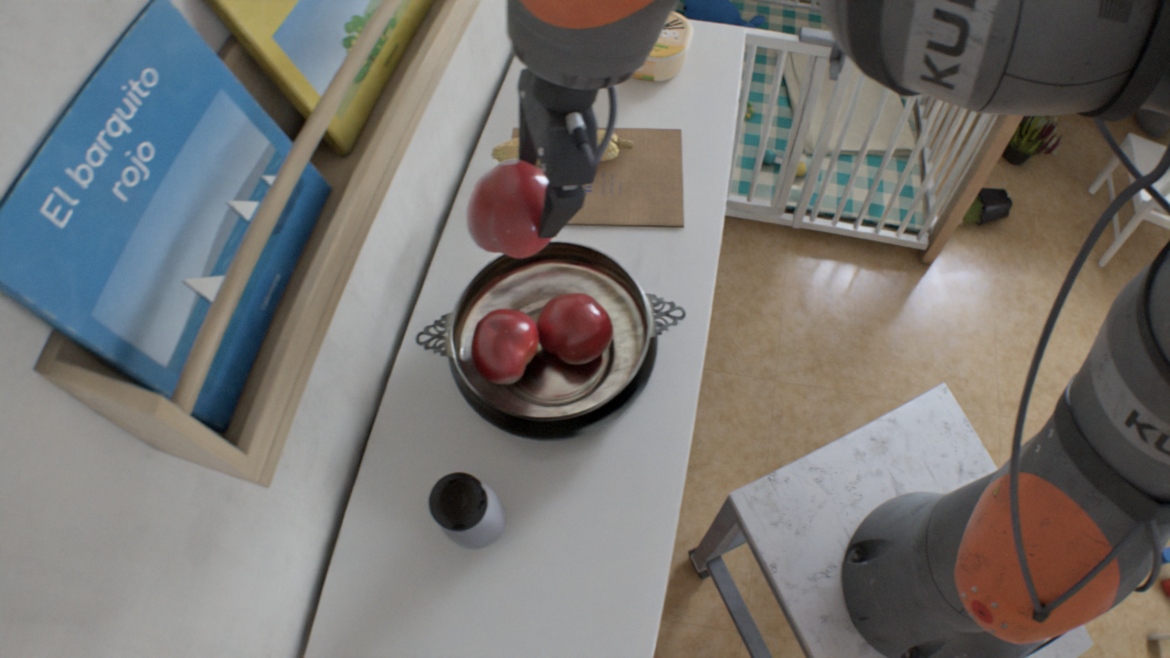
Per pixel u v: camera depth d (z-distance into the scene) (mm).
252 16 436
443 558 729
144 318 366
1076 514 398
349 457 785
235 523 557
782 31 2153
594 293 878
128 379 391
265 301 462
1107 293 1735
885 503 871
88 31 315
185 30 377
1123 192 283
